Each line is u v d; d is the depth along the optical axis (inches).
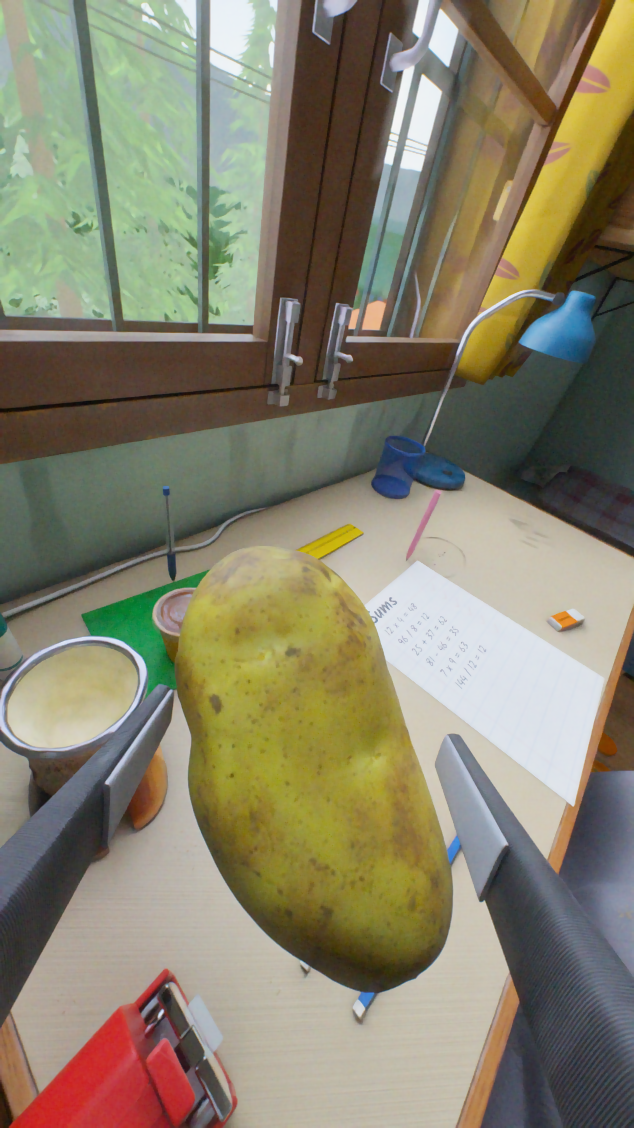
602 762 49.62
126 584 18.30
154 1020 7.03
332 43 13.23
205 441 19.45
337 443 27.97
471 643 19.87
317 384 22.45
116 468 16.85
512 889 2.46
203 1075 5.90
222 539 22.23
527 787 14.68
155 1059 5.48
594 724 17.58
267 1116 8.11
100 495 17.04
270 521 24.53
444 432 41.28
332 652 3.37
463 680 17.94
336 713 3.18
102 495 17.10
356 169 16.53
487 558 26.30
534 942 2.20
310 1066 8.72
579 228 25.98
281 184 14.81
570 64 22.83
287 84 13.25
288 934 2.75
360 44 13.87
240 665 3.24
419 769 3.67
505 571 25.53
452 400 38.05
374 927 2.71
